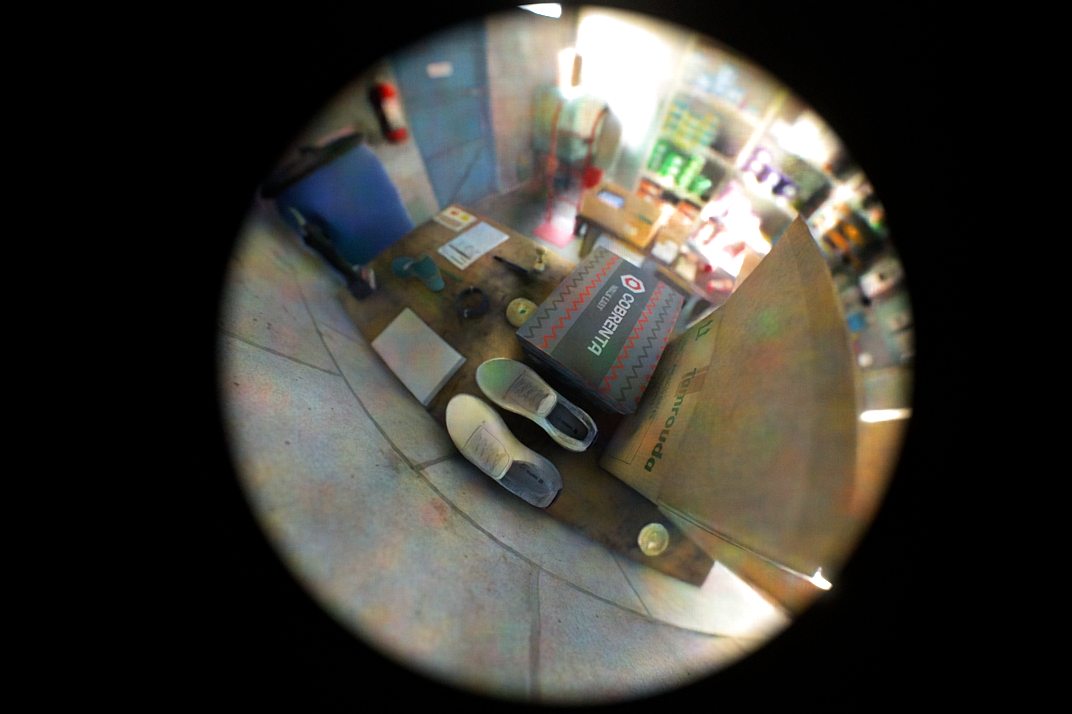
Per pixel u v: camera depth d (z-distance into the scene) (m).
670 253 1.245
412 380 0.403
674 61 0.829
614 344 0.365
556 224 1.944
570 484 0.385
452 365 0.428
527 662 0.063
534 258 0.595
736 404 0.143
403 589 0.071
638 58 0.932
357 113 0.538
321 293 0.380
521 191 2.156
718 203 1.531
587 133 1.688
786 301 0.128
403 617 0.054
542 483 0.355
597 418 0.442
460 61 0.717
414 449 0.244
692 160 1.358
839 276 1.235
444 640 0.055
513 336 0.491
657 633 0.129
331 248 0.329
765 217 1.498
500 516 0.246
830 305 0.077
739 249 1.833
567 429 0.399
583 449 0.339
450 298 0.510
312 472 0.087
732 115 0.976
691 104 1.095
